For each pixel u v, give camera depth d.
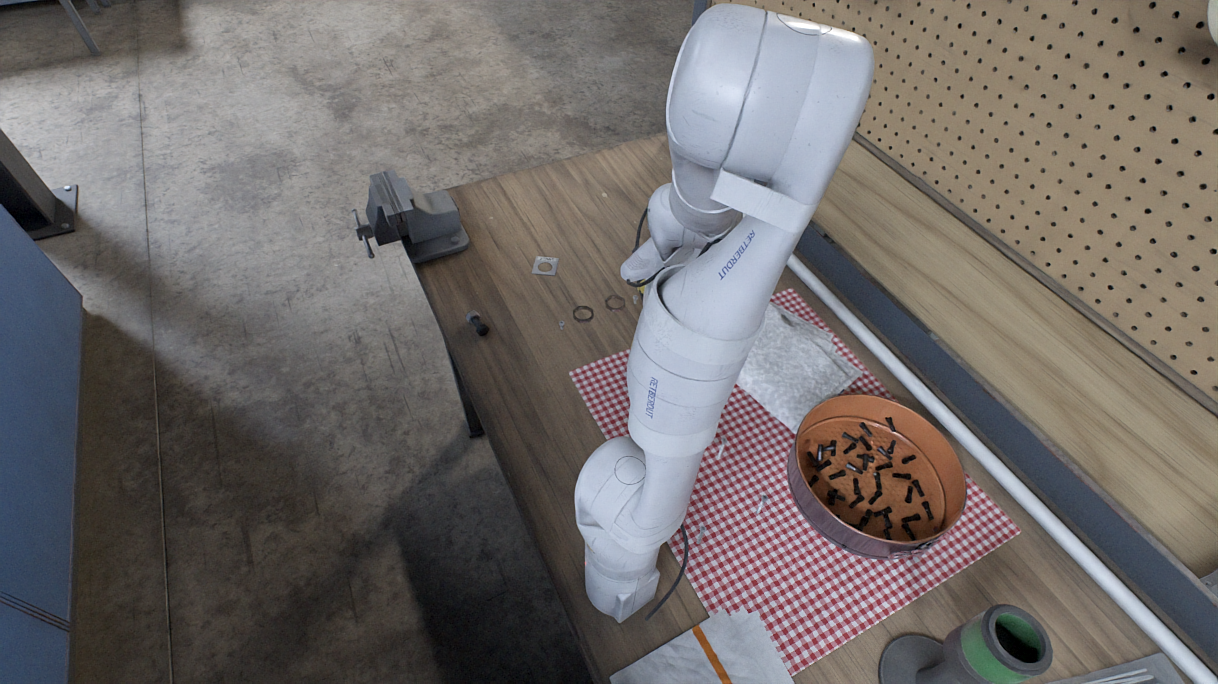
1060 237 0.813
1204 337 0.706
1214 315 0.691
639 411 0.515
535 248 1.315
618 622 0.838
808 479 0.985
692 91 0.338
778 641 0.831
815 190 0.364
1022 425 0.982
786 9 1.114
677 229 0.662
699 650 0.817
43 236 2.537
